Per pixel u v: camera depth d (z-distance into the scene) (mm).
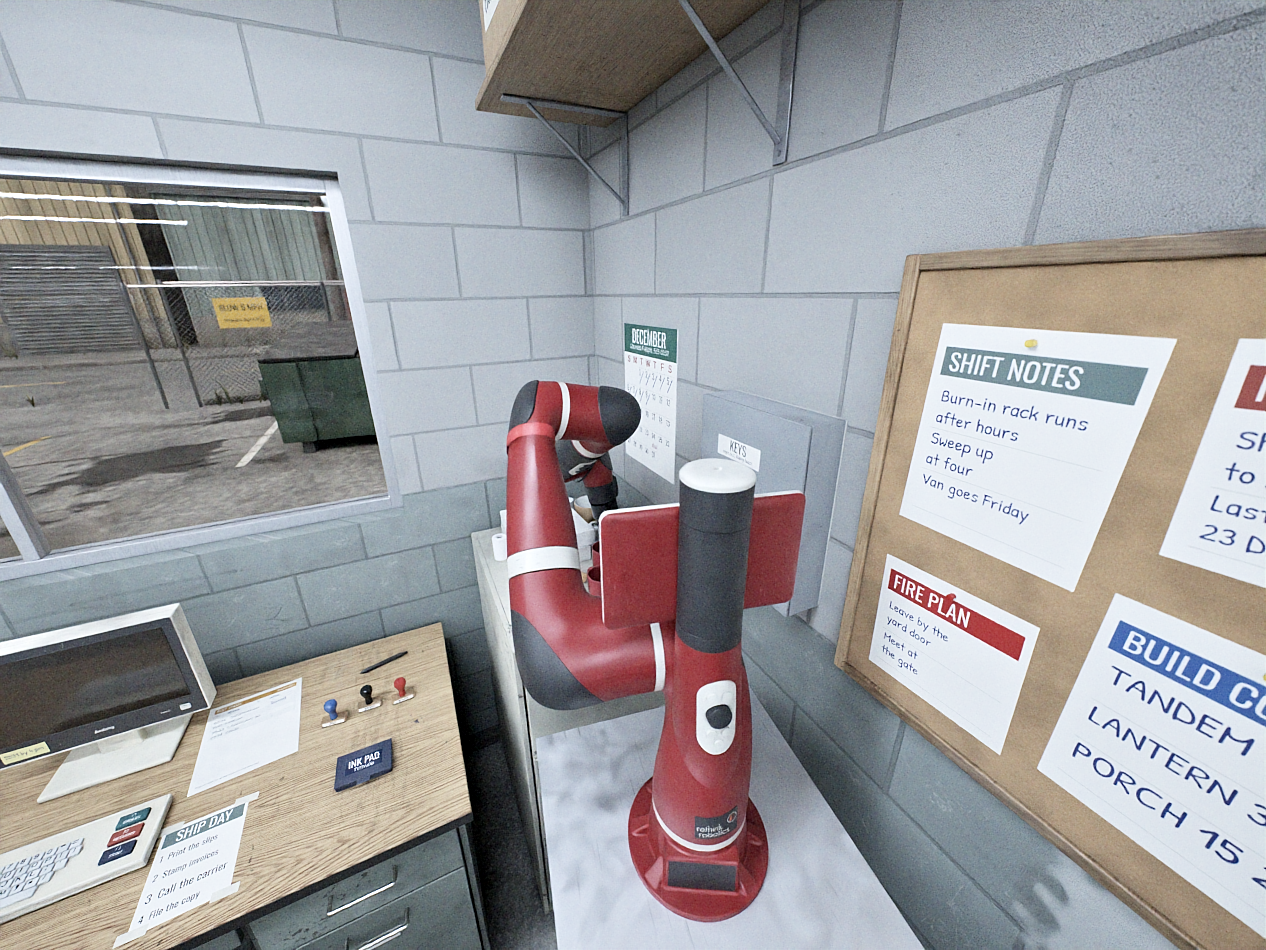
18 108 947
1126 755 481
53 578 1215
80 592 1228
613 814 737
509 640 1120
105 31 965
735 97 842
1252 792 407
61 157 1033
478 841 1631
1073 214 460
